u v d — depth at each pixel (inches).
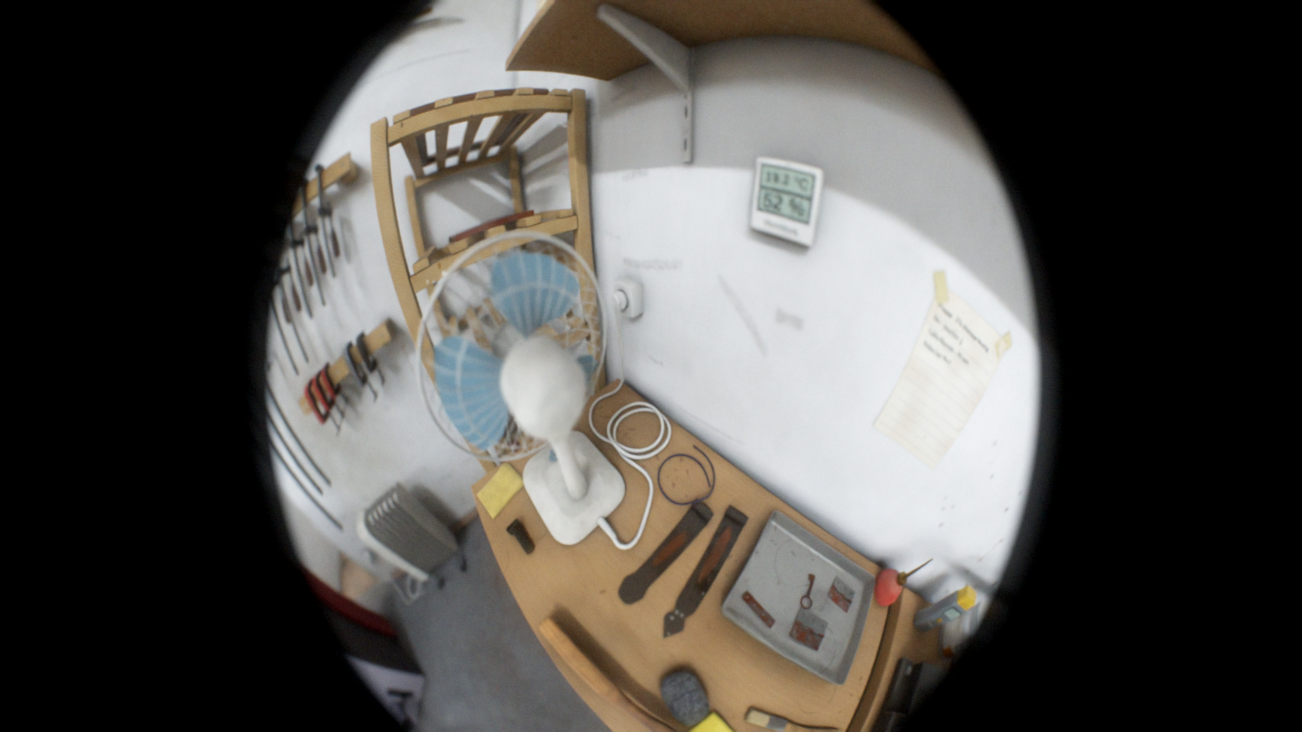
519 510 15.93
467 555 36.23
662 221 15.66
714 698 7.24
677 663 9.13
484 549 38.40
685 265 16.03
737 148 9.79
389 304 19.33
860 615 8.21
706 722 5.98
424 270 10.74
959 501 5.14
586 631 10.39
